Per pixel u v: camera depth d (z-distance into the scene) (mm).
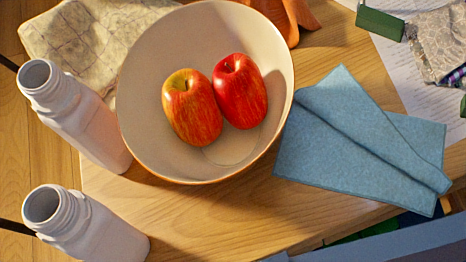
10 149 1347
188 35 454
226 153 470
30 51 489
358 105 507
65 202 327
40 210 341
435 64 521
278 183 475
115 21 510
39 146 1352
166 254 445
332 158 485
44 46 476
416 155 484
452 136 498
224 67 427
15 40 1492
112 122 433
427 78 522
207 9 445
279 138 495
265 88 452
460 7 541
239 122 442
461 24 534
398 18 537
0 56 691
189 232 454
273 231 455
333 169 480
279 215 461
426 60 529
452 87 522
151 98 437
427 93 519
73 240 340
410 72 530
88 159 484
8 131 1369
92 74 496
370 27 545
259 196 469
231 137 478
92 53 501
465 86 523
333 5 568
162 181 475
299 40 547
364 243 240
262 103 442
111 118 431
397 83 524
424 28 540
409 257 245
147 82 434
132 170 479
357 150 489
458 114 508
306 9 538
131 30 510
